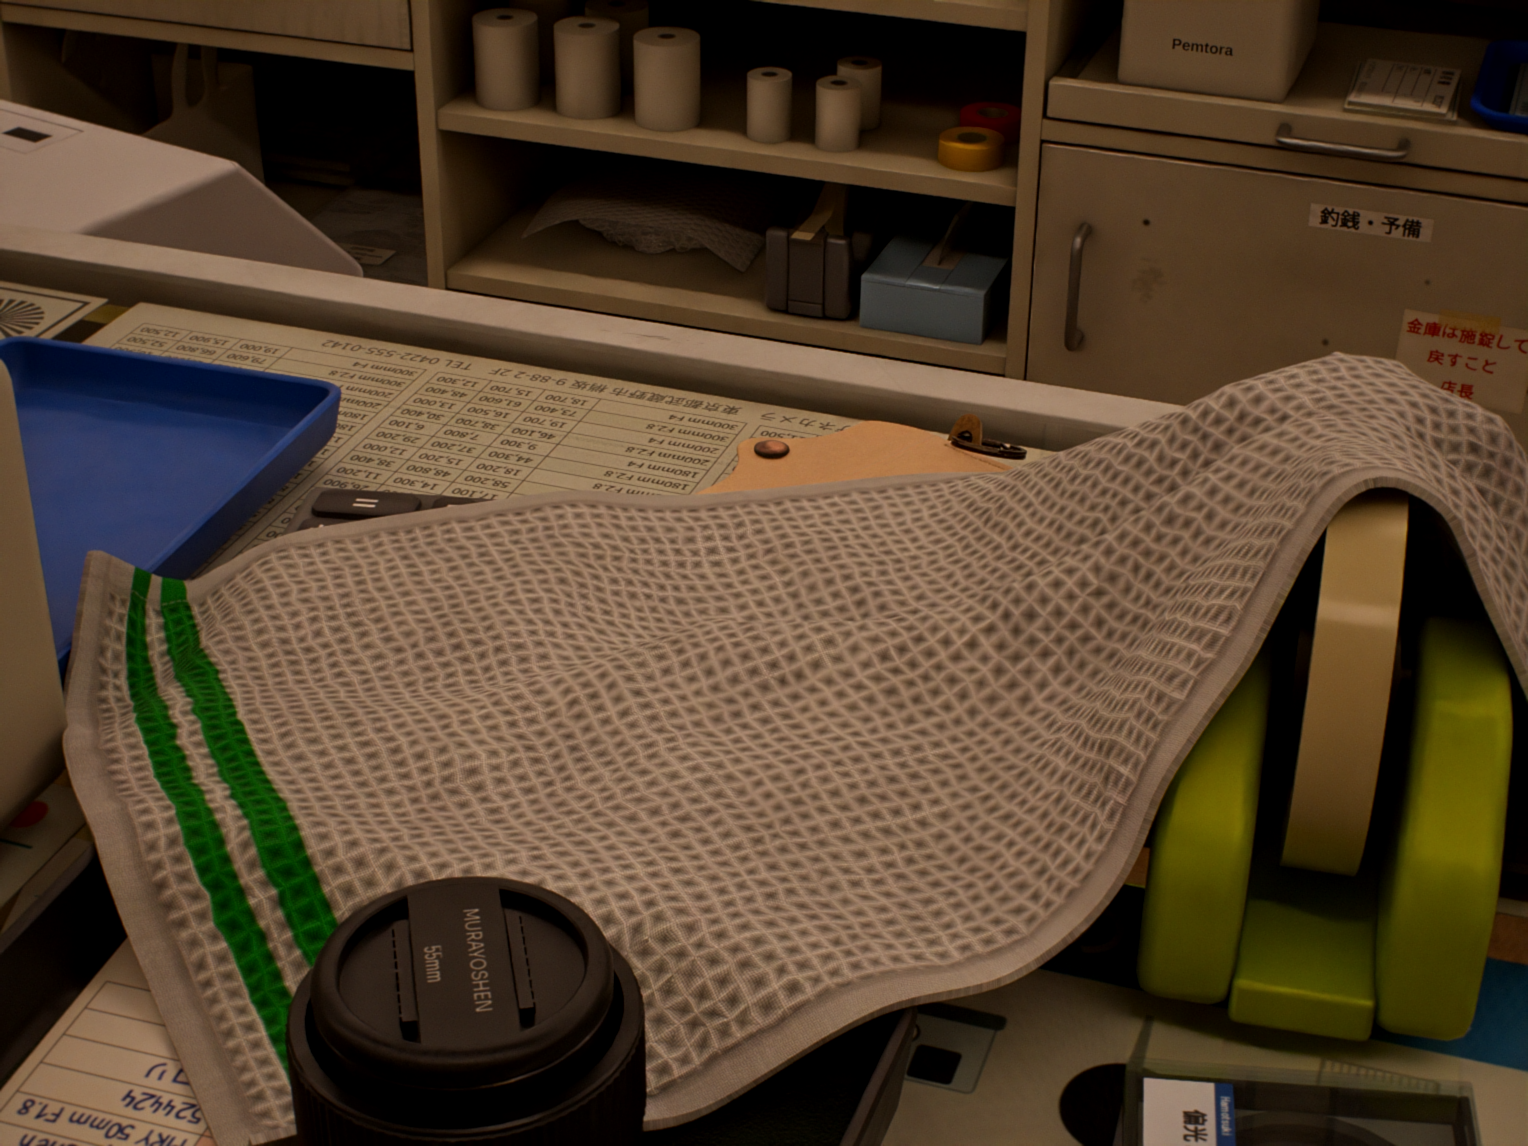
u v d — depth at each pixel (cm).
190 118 244.4
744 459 82.1
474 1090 43.9
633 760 62.5
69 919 57.6
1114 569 64.6
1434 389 68.4
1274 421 67.6
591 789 61.6
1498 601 58.1
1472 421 67.4
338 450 85.4
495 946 46.4
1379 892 59.4
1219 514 63.1
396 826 59.6
